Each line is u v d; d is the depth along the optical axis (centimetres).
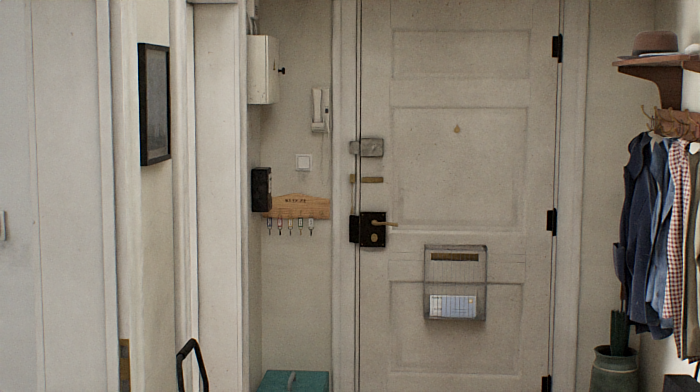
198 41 386.8
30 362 256.2
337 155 450.8
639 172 386.2
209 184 394.1
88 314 237.5
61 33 228.9
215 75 388.1
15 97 247.1
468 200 449.5
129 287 236.7
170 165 286.7
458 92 442.8
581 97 438.9
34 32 229.3
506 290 454.3
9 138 248.6
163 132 272.7
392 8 440.1
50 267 236.6
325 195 456.8
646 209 386.9
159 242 275.3
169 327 288.0
